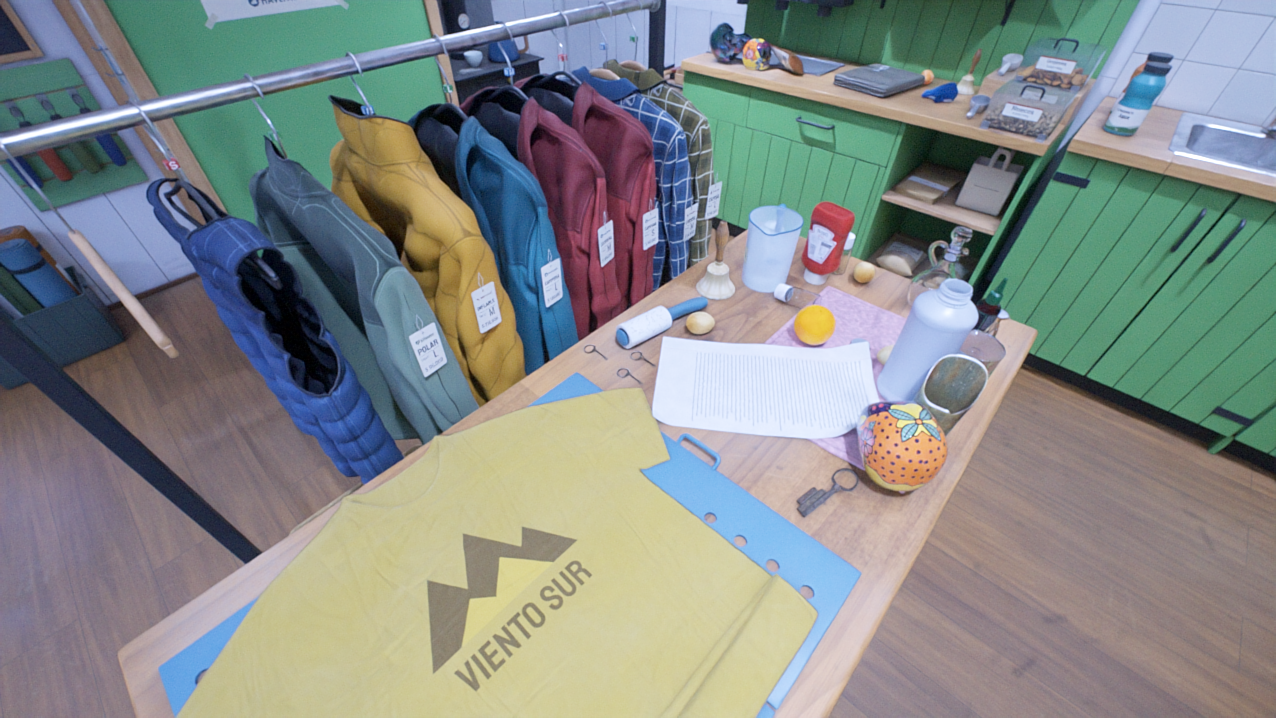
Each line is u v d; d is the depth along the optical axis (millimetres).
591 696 551
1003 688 1295
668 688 555
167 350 594
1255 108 1672
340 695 552
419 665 574
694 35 2952
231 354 2241
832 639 598
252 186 893
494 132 1038
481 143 872
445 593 632
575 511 712
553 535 686
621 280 1245
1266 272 1477
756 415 842
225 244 646
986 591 1472
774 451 793
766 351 949
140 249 2461
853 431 814
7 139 552
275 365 829
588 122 1074
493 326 917
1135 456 1804
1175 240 1575
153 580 1517
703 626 601
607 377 913
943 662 1341
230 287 694
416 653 583
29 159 2044
